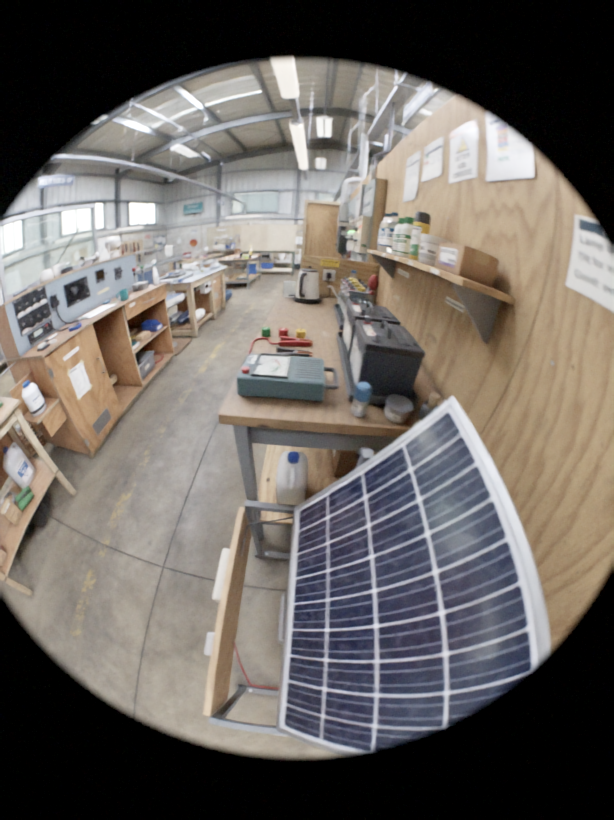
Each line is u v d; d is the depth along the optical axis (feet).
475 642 0.522
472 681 0.371
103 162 4.569
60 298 3.747
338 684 0.803
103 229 16.362
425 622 0.785
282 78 1.333
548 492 0.948
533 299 1.101
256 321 12.288
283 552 3.765
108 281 5.389
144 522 3.847
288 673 1.081
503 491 0.867
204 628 2.557
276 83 6.788
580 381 0.767
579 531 0.605
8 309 2.239
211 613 2.781
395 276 4.068
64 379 3.575
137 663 1.739
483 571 0.736
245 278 18.622
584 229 0.426
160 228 25.728
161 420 6.121
